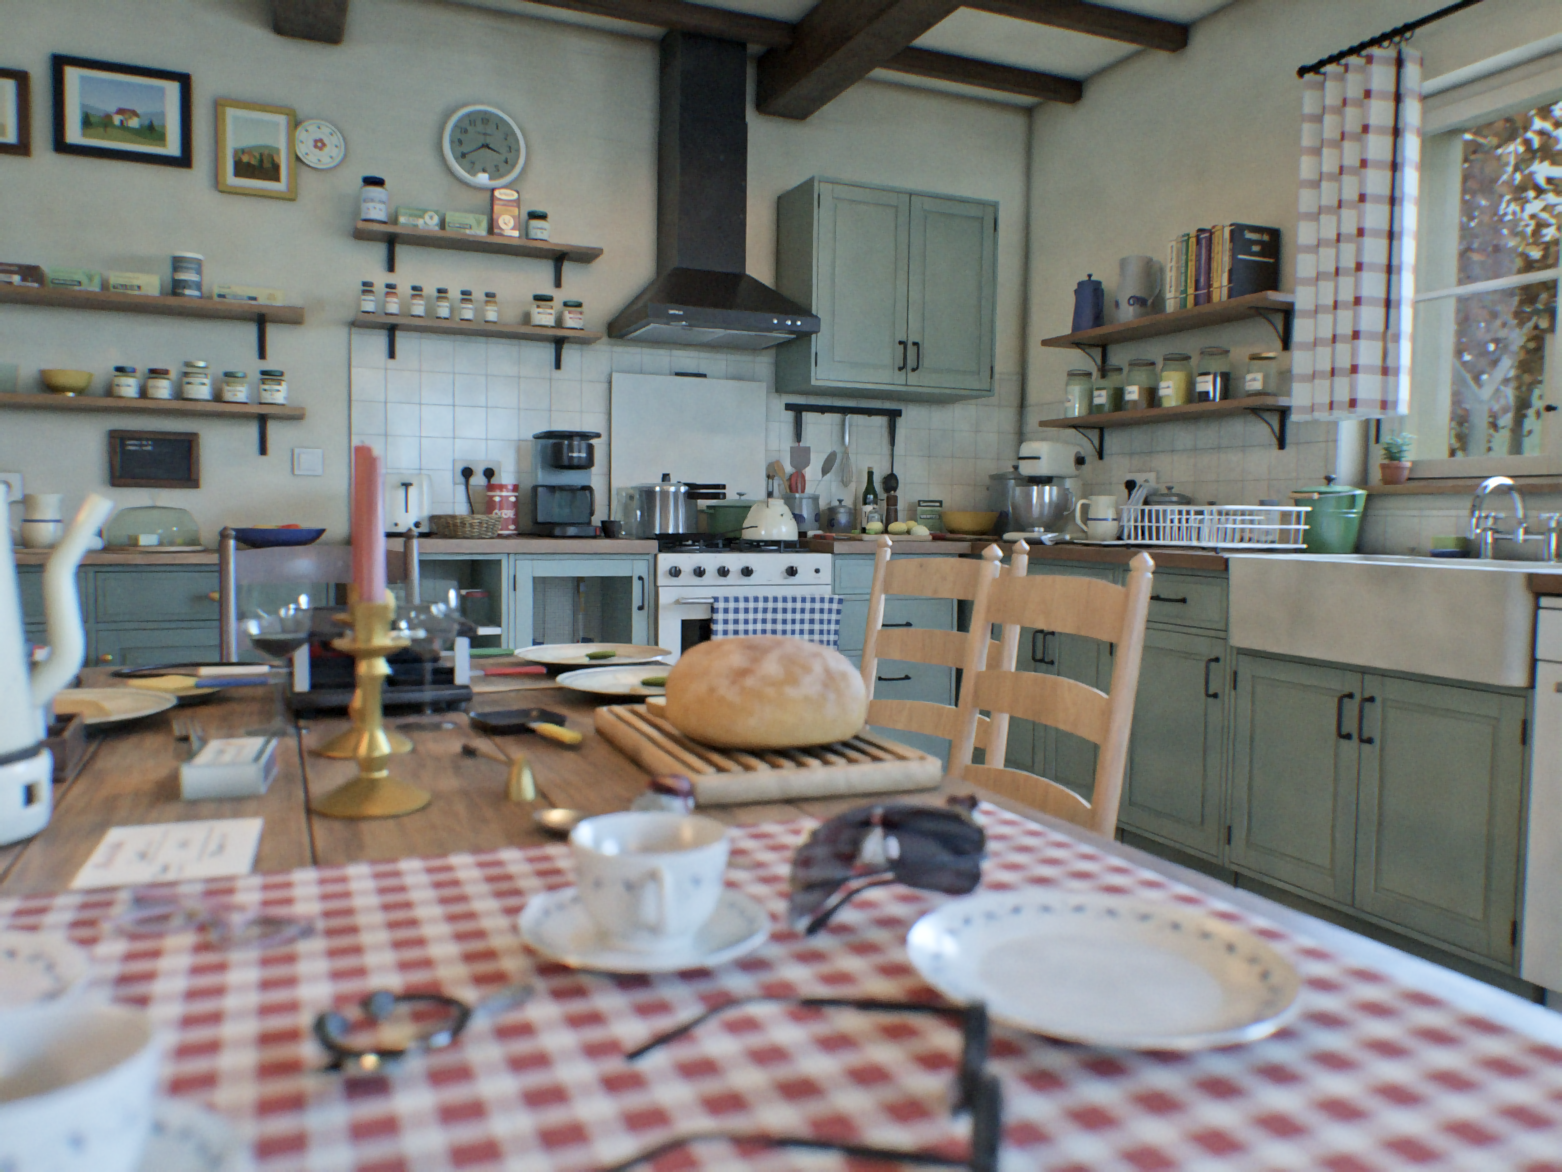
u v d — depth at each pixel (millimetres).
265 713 1407
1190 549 3521
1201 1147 464
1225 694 3051
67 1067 421
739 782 999
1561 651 2237
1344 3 3393
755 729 1055
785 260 4312
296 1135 463
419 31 3843
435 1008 582
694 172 3992
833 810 988
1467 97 3165
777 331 3925
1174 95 4032
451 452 3953
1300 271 3322
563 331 3920
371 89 3795
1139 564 1403
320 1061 525
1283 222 3604
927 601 4065
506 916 716
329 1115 478
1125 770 3411
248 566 2288
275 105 3686
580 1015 577
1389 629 2554
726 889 717
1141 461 4189
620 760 1173
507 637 3493
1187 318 3740
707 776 992
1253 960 620
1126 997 589
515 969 633
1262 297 3412
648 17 3805
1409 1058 544
